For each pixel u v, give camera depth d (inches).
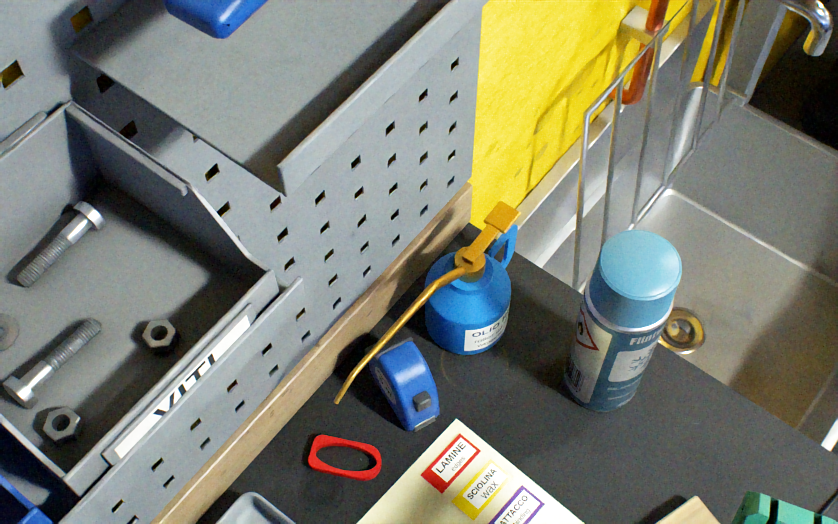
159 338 17.19
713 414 34.52
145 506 29.23
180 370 15.88
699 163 59.78
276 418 33.50
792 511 22.39
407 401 32.82
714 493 33.12
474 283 33.22
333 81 16.21
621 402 34.14
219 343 16.27
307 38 16.69
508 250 36.22
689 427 34.30
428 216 35.03
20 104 16.63
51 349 17.11
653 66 41.72
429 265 37.61
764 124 54.58
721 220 61.61
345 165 27.61
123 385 16.76
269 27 16.83
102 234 18.28
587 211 51.50
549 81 39.47
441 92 30.14
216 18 13.69
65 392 16.71
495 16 31.82
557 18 36.38
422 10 16.98
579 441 34.10
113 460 15.53
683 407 34.67
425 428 34.42
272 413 32.96
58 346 16.80
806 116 71.73
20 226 17.73
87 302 17.57
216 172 23.69
